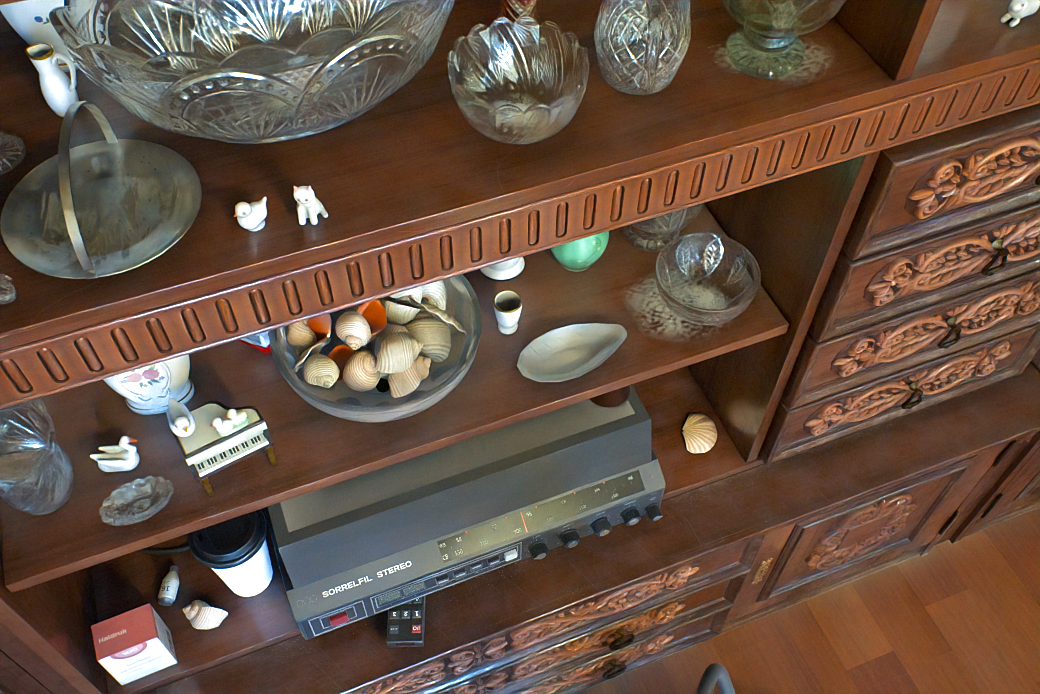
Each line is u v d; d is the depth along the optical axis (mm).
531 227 844
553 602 1325
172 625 1287
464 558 1247
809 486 1432
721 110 861
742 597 1708
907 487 1559
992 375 1502
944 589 1911
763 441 1407
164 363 1039
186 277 745
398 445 1084
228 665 1273
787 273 1160
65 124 709
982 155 1014
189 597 1309
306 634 1236
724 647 1839
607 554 1366
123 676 1225
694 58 903
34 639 1053
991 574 1930
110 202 785
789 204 1111
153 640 1188
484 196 798
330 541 1238
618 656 1668
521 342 1168
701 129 847
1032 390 1534
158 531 1021
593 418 1349
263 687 1257
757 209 1182
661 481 1310
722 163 877
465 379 1136
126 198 788
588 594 1332
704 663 1821
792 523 1407
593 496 1289
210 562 1191
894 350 1296
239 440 1015
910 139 955
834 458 1460
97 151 809
